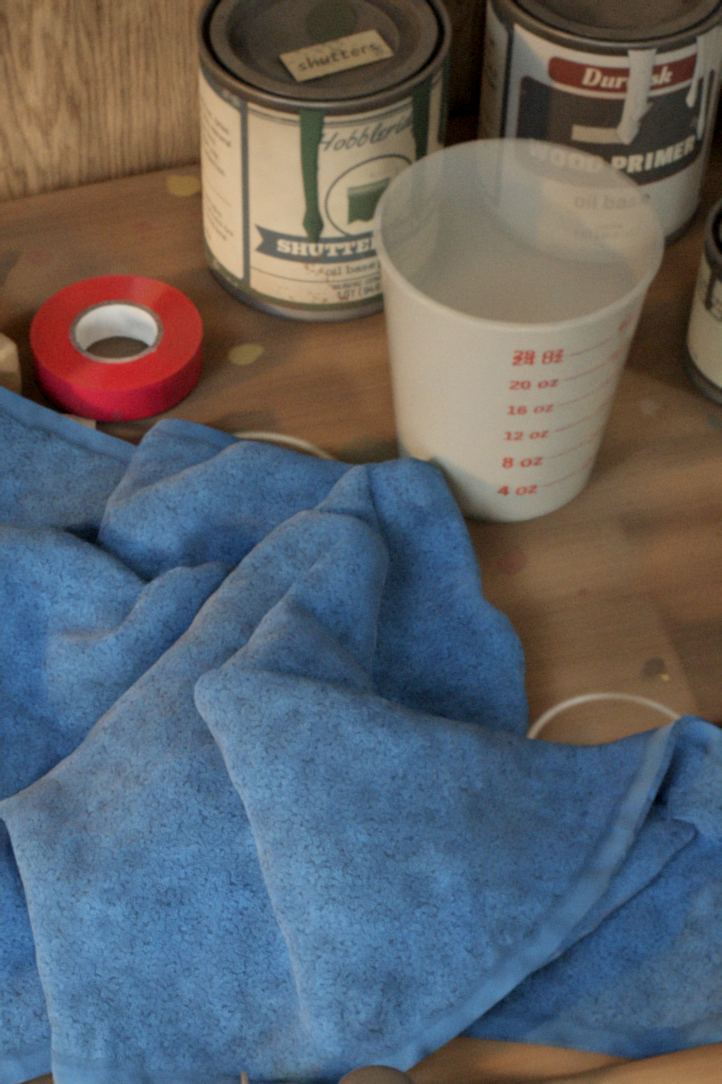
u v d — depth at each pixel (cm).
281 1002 83.3
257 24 99.8
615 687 92.5
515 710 89.8
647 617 94.4
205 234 107.0
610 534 97.1
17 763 90.4
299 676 83.8
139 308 103.6
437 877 81.8
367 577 90.4
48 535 93.0
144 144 111.4
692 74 99.1
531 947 82.5
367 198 99.6
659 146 101.6
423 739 83.5
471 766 84.6
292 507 95.0
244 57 98.4
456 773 84.1
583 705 92.0
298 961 81.1
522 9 99.3
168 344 102.0
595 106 99.6
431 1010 81.4
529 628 94.4
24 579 92.4
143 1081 81.4
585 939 85.2
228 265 105.3
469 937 81.9
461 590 92.0
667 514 97.6
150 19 105.6
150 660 91.6
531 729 91.5
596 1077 79.7
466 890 82.1
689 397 101.5
